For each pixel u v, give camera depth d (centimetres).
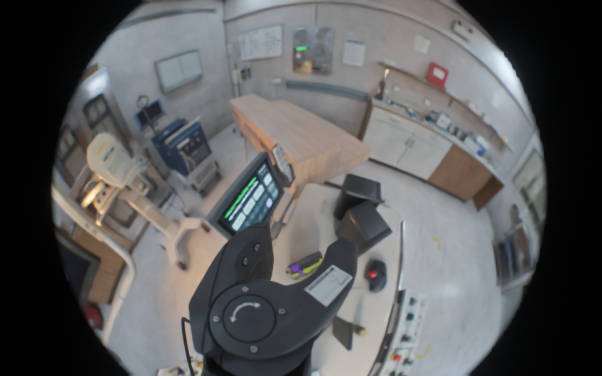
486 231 118.5
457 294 76.6
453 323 55.3
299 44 144.4
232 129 268.4
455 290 80.8
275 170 52.5
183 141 107.4
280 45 153.6
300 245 51.2
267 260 13.6
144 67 65.5
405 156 171.0
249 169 41.5
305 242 51.9
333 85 186.6
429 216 147.6
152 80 89.1
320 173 81.0
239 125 132.0
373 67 140.3
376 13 71.2
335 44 132.9
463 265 96.8
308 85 198.6
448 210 152.7
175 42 80.2
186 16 57.7
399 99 157.0
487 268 78.3
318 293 6.5
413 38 76.9
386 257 47.3
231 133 257.3
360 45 121.3
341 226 46.3
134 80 63.5
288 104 155.9
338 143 72.9
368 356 24.3
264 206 49.3
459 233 126.7
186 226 116.6
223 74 200.6
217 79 195.2
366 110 197.0
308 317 5.3
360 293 39.8
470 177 125.7
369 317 34.0
